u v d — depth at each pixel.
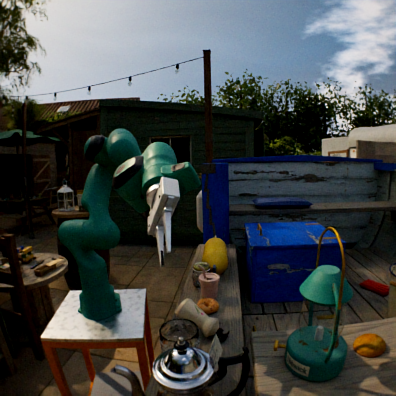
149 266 3.371
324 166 2.081
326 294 0.374
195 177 0.553
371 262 1.534
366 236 2.049
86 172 4.222
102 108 4.029
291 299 1.169
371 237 1.975
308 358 0.382
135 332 0.802
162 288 2.724
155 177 0.534
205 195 1.627
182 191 0.575
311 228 1.398
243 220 2.193
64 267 1.917
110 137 0.828
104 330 0.800
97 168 0.961
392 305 0.854
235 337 0.700
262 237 1.273
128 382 1.026
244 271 1.582
